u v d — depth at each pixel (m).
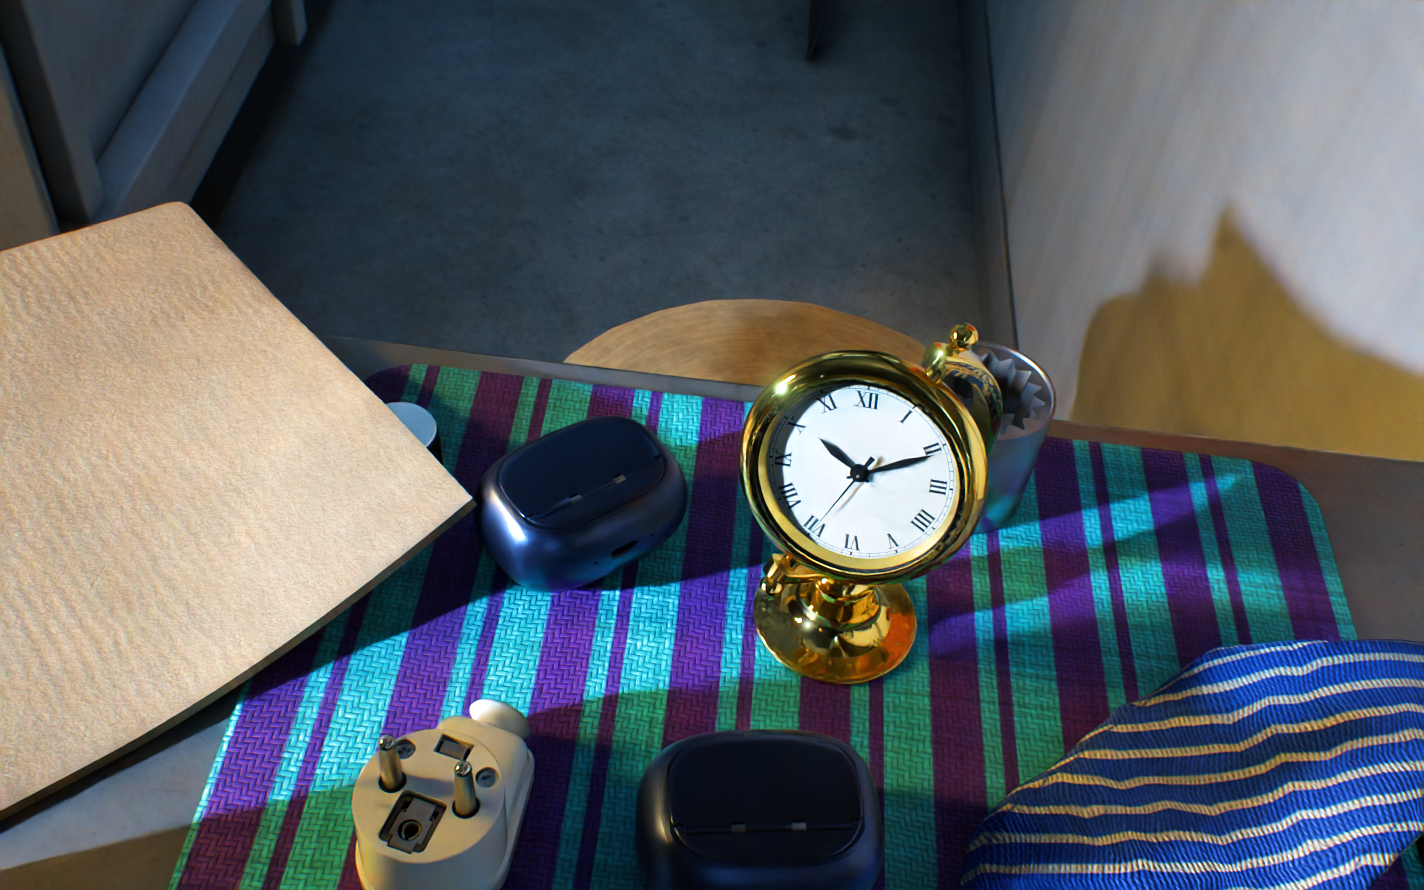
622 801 0.385
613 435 0.432
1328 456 0.506
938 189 2.098
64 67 1.253
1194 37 1.168
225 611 0.405
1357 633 0.453
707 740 0.364
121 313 0.487
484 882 0.352
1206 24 1.142
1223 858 0.383
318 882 0.362
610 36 2.284
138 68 1.476
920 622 0.435
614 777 0.389
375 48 2.192
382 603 0.420
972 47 2.248
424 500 0.416
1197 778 0.398
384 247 1.885
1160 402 1.140
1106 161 1.392
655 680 0.411
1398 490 0.498
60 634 0.400
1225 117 1.071
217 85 1.577
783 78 2.255
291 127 2.037
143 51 1.484
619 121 2.132
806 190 2.065
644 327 0.881
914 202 2.071
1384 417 0.768
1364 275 0.811
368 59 2.170
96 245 0.512
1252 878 0.380
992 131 1.986
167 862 0.363
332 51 2.174
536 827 0.377
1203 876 0.379
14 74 1.223
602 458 0.425
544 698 0.404
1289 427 0.888
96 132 1.397
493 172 2.017
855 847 0.349
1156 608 0.449
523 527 0.406
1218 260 1.048
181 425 0.453
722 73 2.247
